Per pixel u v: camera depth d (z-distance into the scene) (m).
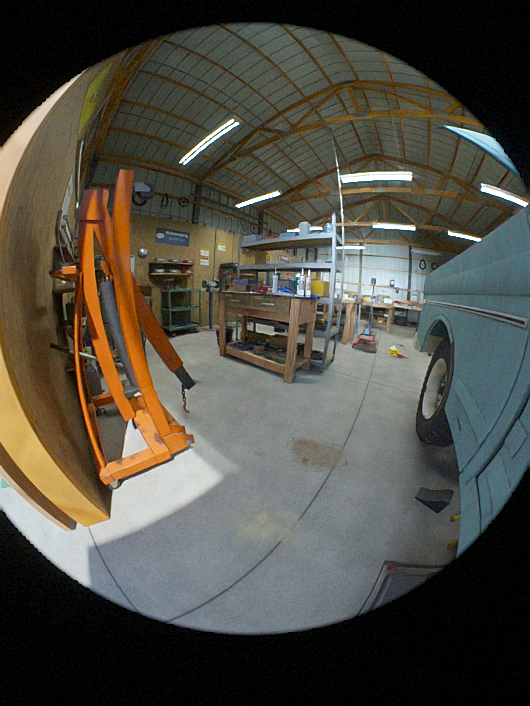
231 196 4.037
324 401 1.480
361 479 0.654
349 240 7.370
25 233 0.223
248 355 2.203
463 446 0.204
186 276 3.693
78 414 0.786
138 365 0.616
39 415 0.267
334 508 0.518
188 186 3.226
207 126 1.895
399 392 1.478
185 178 3.041
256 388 1.713
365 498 0.526
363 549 0.253
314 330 2.082
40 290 0.454
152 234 2.890
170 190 2.955
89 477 0.434
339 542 0.329
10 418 0.139
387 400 1.378
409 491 0.457
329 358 2.214
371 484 0.601
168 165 2.644
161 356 1.013
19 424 0.161
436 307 0.814
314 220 6.223
